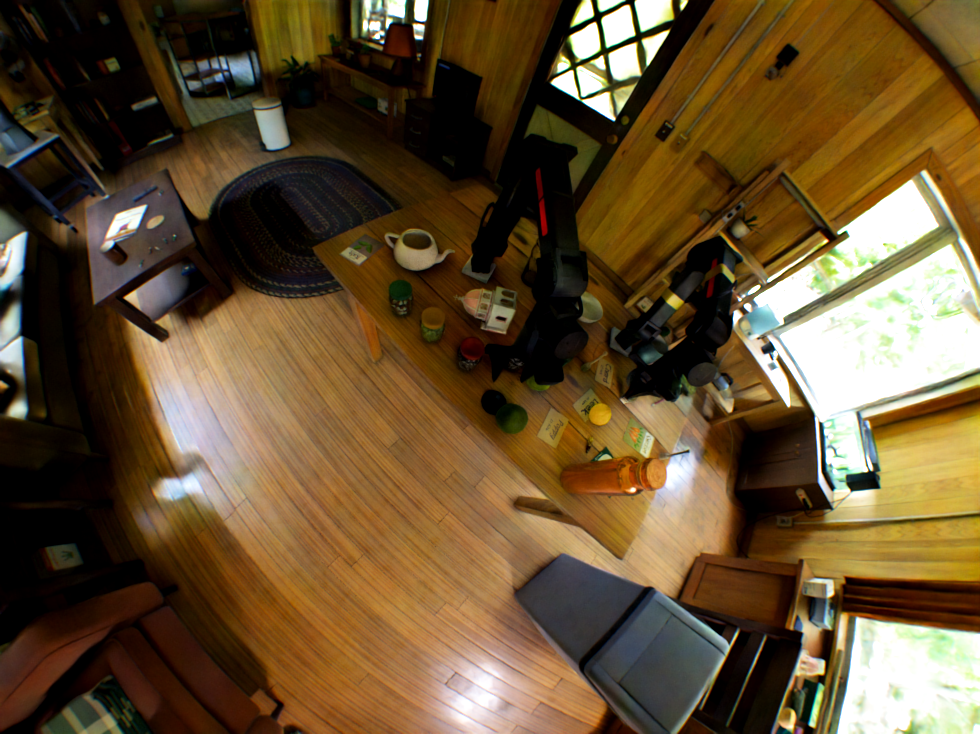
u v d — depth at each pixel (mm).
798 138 776
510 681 874
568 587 913
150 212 709
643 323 705
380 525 1021
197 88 1617
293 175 1584
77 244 741
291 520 894
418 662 816
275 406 1043
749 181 1090
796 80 611
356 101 2056
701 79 888
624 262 2040
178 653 379
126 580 480
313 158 1724
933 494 608
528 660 941
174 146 1293
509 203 490
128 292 630
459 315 697
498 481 1269
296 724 523
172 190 789
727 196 1231
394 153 2061
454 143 1892
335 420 1125
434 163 2082
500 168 2145
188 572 626
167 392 840
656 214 1617
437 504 1138
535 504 1040
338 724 583
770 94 731
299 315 1240
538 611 854
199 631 546
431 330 590
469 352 566
